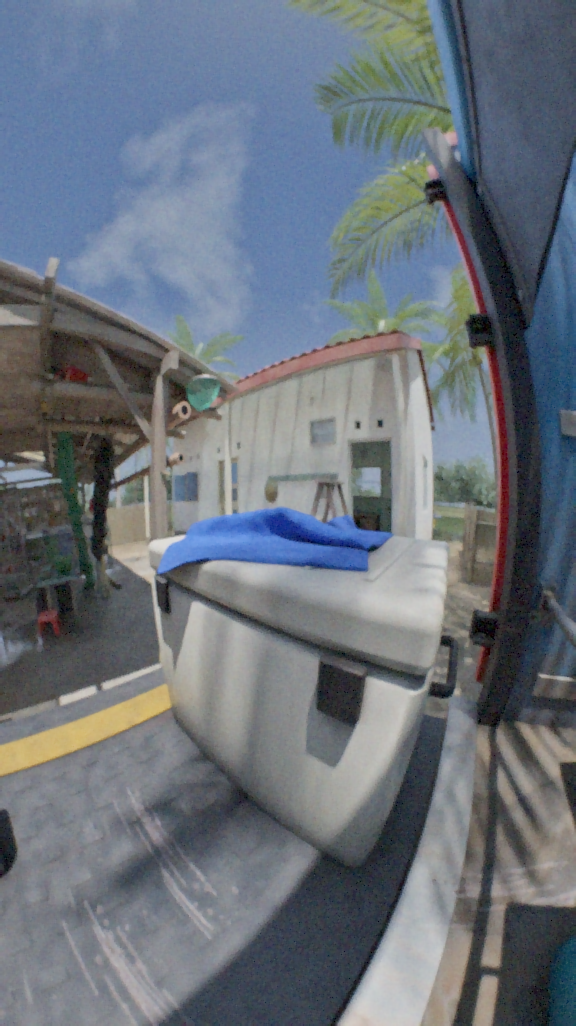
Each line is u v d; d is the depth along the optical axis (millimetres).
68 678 1607
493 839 175
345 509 3025
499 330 319
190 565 405
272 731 317
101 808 285
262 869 255
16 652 1617
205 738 465
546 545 337
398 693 198
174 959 96
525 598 364
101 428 1874
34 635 2041
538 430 303
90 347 1245
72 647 2068
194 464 7717
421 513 4441
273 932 155
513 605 388
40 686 1366
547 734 280
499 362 381
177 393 1938
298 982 86
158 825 300
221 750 426
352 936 136
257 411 5767
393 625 200
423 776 375
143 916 139
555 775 182
